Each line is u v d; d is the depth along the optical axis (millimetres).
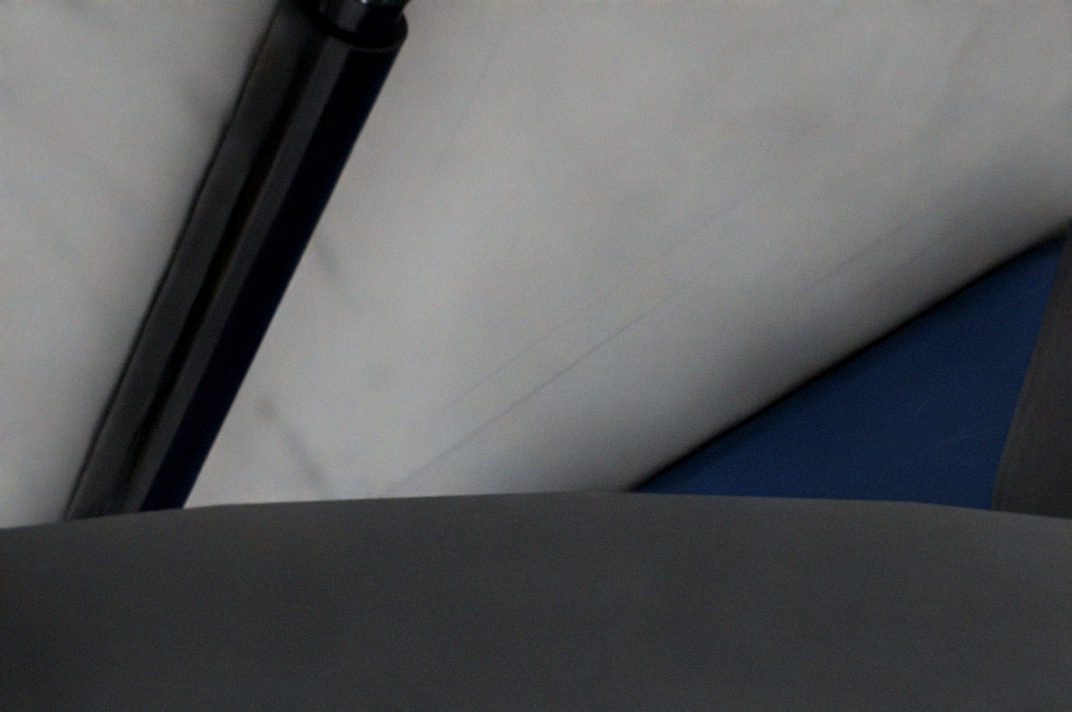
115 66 209
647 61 271
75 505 262
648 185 298
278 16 214
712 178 308
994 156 369
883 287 385
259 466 292
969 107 346
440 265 279
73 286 233
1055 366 67
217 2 211
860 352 405
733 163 309
